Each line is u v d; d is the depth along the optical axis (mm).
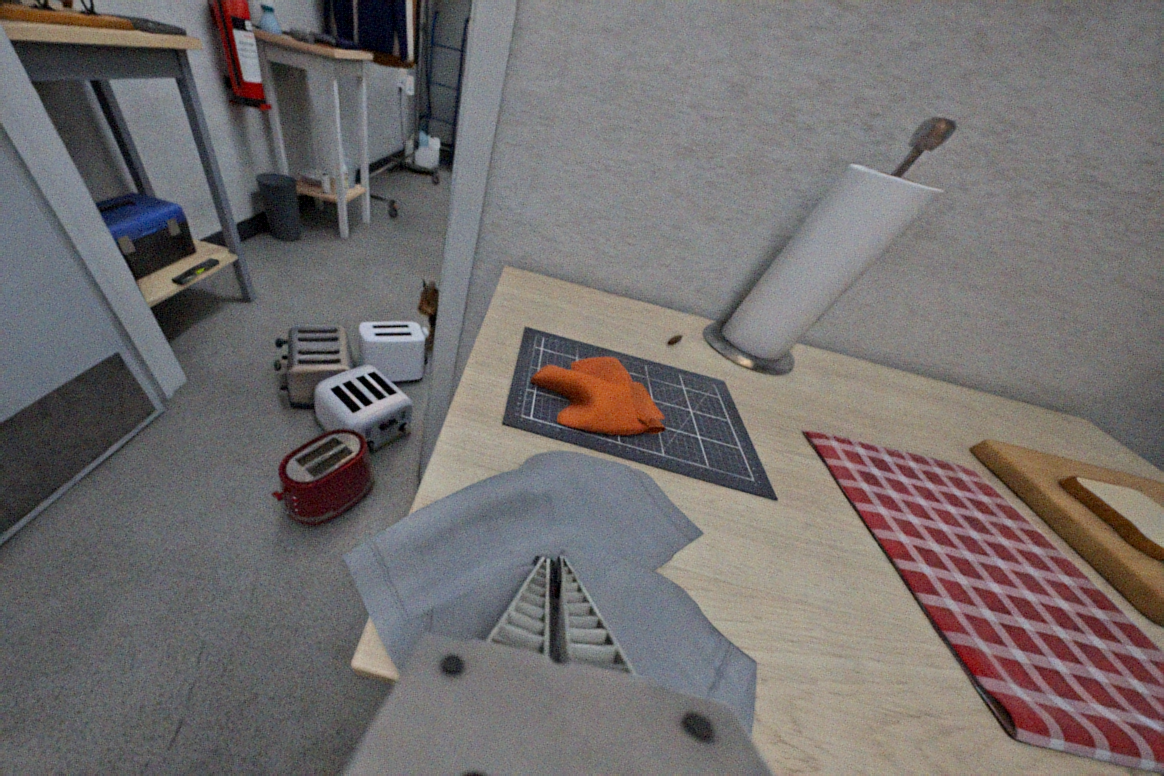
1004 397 666
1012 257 528
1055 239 505
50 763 673
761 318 535
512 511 288
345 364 1302
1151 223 476
